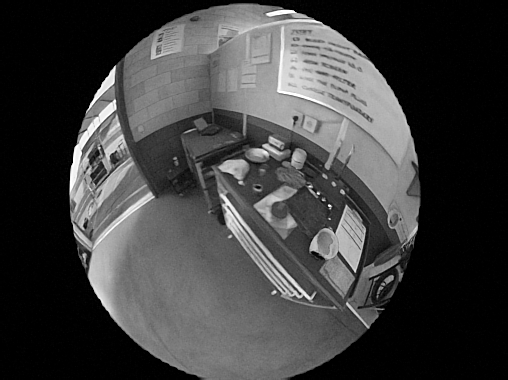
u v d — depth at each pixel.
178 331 0.379
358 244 0.271
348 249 0.271
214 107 1.318
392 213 0.148
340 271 0.225
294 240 0.328
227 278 0.932
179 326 0.438
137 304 0.373
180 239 1.154
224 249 1.139
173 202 1.504
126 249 0.832
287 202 0.415
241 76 0.668
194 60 0.653
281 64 0.366
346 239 0.300
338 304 0.145
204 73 0.902
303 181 0.488
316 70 0.248
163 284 0.744
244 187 0.474
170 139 1.278
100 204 1.134
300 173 0.522
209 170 1.181
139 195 1.542
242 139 0.991
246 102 0.826
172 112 1.043
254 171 0.547
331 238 0.256
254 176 0.522
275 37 0.206
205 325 0.538
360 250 0.250
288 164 0.593
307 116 0.465
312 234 0.331
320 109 0.402
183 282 0.829
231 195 0.529
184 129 1.340
